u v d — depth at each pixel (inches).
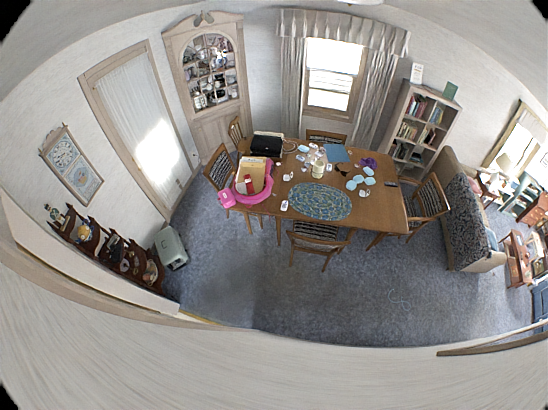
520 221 90.37
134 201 70.50
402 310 72.21
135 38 41.31
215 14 55.94
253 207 66.86
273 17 62.72
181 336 10.44
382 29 52.25
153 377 3.22
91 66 30.83
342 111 101.56
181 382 3.72
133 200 69.81
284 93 92.63
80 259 28.43
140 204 74.51
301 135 119.77
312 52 75.97
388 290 77.87
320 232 74.17
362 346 63.12
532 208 74.56
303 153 81.85
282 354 16.29
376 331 68.36
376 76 72.99
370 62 71.87
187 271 83.37
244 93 98.70
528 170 68.86
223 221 98.02
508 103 49.35
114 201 59.34
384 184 72.79
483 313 63.36
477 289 71.79
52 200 31.97
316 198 68.61
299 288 80.15
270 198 68.87
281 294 78.80
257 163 69.40
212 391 3.88
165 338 8.05
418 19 44.38
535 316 44.31
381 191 70.90
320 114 103.75
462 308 67.88
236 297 77.82
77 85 29.31
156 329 9.15
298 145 84.85
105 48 32.01
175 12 50.85
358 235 93.42
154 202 83.02
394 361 16.75
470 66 49.32
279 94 99.07
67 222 35.35
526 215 82.70
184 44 61.16
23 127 15.80
